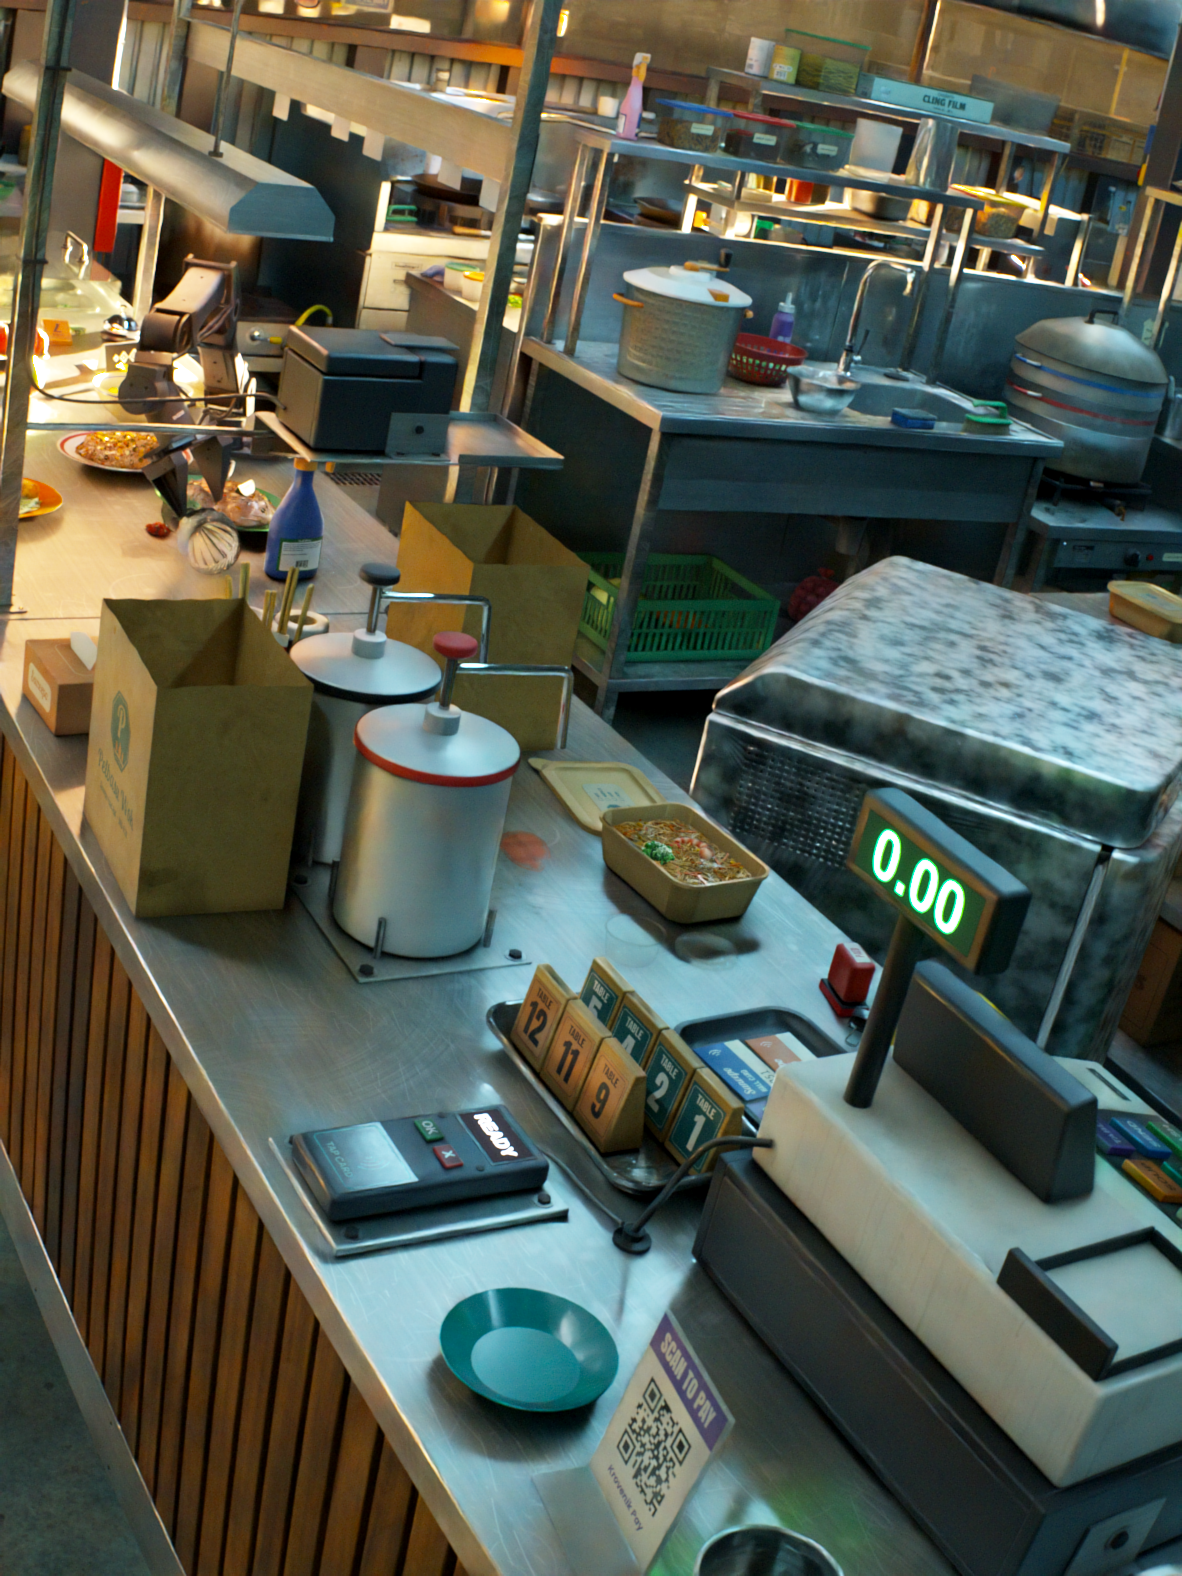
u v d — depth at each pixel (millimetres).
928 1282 1220
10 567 2353
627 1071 1528
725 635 5004
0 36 6564
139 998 1760
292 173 6916
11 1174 2338
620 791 2210
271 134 7253
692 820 2074
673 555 5020
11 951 2234
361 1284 1341
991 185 8995
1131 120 12317
